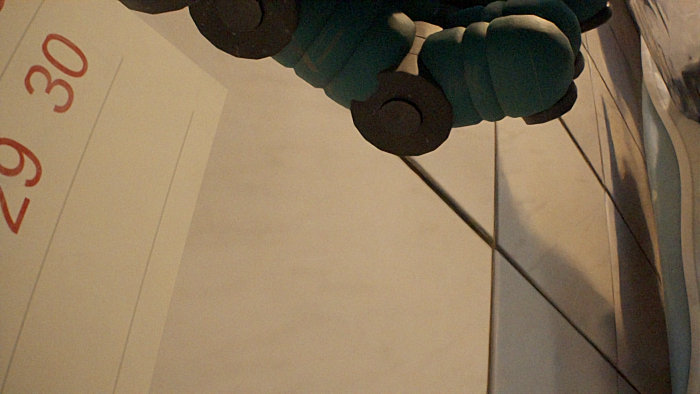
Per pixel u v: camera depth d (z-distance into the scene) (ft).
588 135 1.706
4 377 0.358
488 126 1.104
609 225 1.665
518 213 1.126
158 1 0.209
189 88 0.551
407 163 0.852
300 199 0.647
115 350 0.430
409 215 0.815
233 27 0.274
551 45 0.262
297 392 0.575
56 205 0.420
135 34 0.513
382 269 0.736
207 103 0.565
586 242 1.443
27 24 0.429
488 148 1.079
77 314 0.413
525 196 1.176
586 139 1.675
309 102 0.698
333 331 0.639
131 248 0.463
